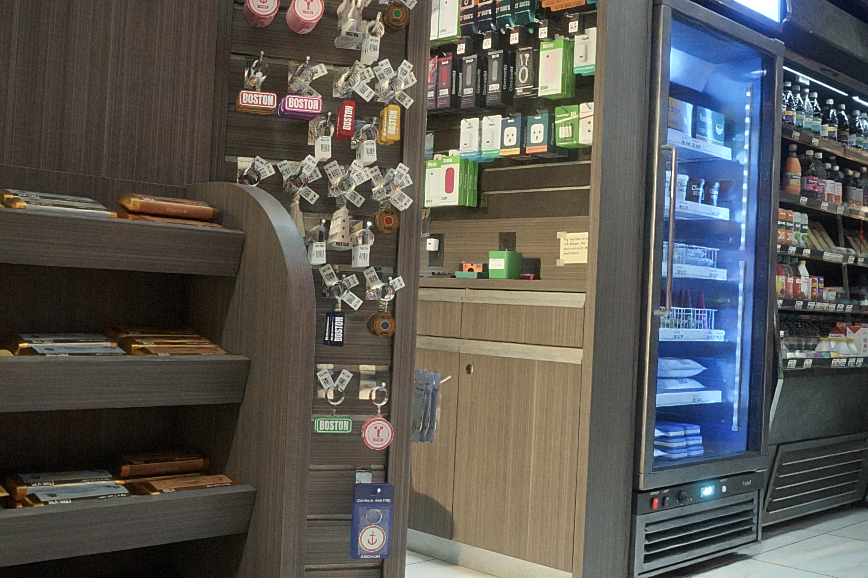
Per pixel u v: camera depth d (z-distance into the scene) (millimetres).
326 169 1510
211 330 1238
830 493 4073
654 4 2946
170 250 1131
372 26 1488
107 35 1216
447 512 3135
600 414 2803
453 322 3152
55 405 1022
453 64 3266
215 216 1219
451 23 3272
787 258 3996
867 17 4197
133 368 1071
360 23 1550
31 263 1026
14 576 1143
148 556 1264
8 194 1084
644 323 2925
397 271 1557
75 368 1025
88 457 1205
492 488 3008
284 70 1519
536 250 3157
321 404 1535
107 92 1218
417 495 3232
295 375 1130
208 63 1317
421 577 3015
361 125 1550
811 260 4376
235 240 1185
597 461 2798
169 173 1281
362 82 1472
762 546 3607
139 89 1248
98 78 1210
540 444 2887
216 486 1141
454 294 3177
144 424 1257
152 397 1098
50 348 1041
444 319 3180
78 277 1192
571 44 2962
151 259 1118
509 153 3061
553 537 2839
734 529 3306
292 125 1522
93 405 1052
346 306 1546
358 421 1551
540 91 2986
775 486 3678
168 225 1122
